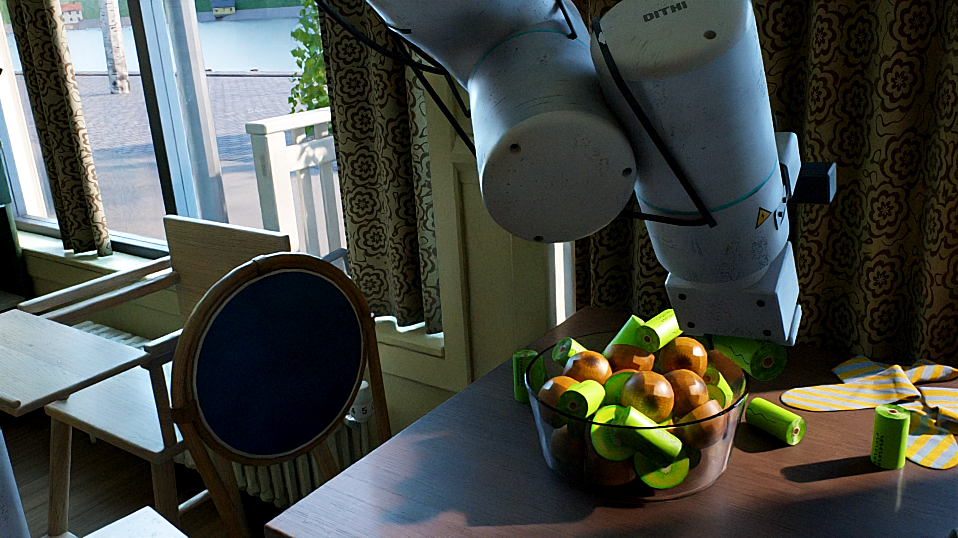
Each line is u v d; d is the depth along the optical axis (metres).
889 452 0.862
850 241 1.223
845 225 1.228
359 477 0.912
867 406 0.993
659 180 0.526
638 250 1.365
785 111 1.213
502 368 1.158
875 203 1.146
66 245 2.507
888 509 0.803
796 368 1.105
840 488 0.841
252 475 1.993
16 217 2.860
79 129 2.302
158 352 1.245
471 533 0.805
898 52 1.078
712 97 0.474
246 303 1.236
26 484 2.327
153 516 0.866
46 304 1.483
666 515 0.815
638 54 0.470
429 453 0.952
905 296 1.197
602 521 0.811
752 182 0.524
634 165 0.512
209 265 1.597
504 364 1.171
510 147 0.499
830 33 1.124
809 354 1.144
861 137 1.168
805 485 0.849
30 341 1.303
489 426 1.004
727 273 0.570
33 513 2.186
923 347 1.157
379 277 1.796
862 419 0.969
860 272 1.195
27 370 1.194
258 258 1.263
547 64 0.533
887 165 1.124
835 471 0.870
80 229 2.454
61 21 2.216
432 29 0.546
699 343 0.948
